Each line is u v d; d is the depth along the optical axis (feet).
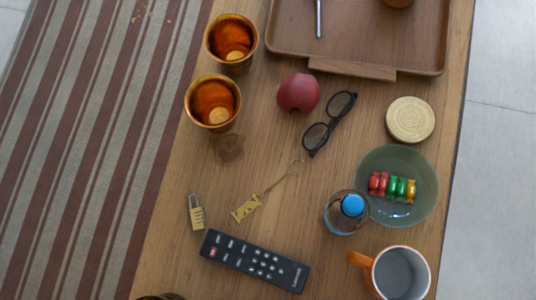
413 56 2.661
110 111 4.071
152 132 4.012
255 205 2.480
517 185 3.846
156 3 4.325
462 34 2.701
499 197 3.825
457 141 3.925
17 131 4.047
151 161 3.950
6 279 3.737
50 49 4.234
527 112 3.999
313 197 2.488
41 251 3.785
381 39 2.692
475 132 3.967
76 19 4.303
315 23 2.728
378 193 2.438
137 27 4.268
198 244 2.442
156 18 4.286
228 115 2.604
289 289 2.317
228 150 2.564
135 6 4.321
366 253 2.409
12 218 3.858
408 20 2.718
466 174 3.879
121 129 4.027
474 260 3.707
